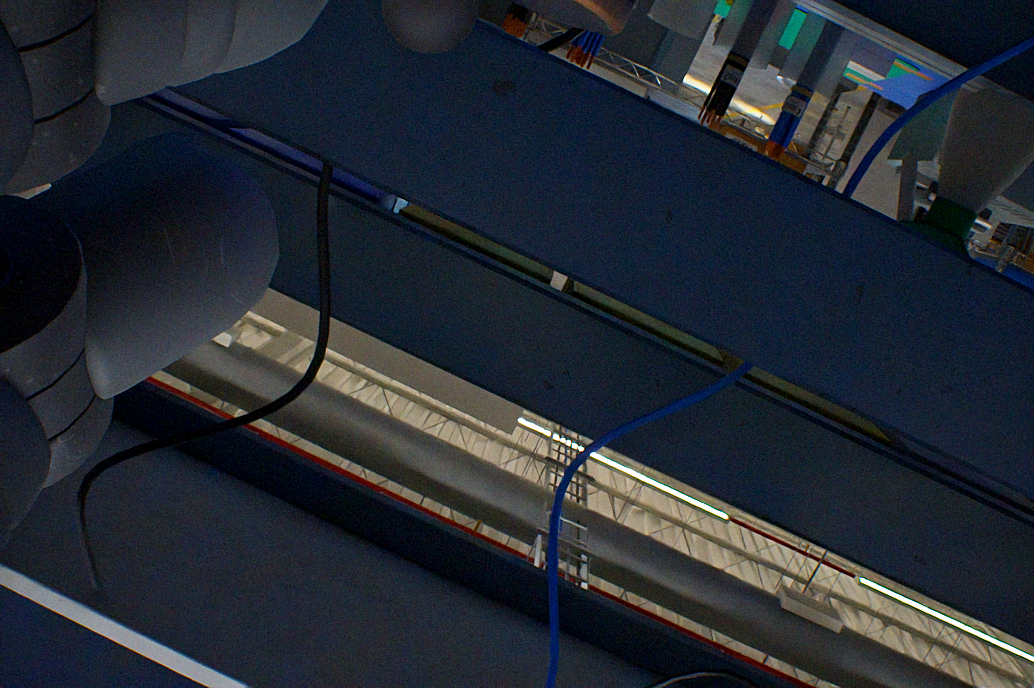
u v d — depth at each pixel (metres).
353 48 0.543
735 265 0.547
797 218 0.541
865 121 2.823
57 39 0.071
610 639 1.061
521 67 0.538
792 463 0.658
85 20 0.073
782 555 13.845
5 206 0.088
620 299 0.555
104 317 0.087
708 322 0.552
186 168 0.094
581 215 0.548
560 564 10.175
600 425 0.662
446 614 0.988
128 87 0.079
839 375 0.552
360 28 0.541
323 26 0.542
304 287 0.662
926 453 0.725
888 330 0.546
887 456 0.654
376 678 0.832
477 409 6.171
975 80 0.623
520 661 0.964
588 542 6.927
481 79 0.541
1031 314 0.540
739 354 0.555
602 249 0.550
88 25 0.073
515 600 1.062
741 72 0.947
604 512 12.326
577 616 1.060
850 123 8.989
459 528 7.155
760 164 0.538
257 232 0.096
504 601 1.063
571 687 0.960
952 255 0.538
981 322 0.542
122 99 0.081
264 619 0.840
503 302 0.654
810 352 0.551
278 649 0.809
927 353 0.547
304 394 7.323
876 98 2.811
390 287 0.658
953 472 0.701
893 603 13.917
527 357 0.659
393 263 0.655
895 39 0.622
